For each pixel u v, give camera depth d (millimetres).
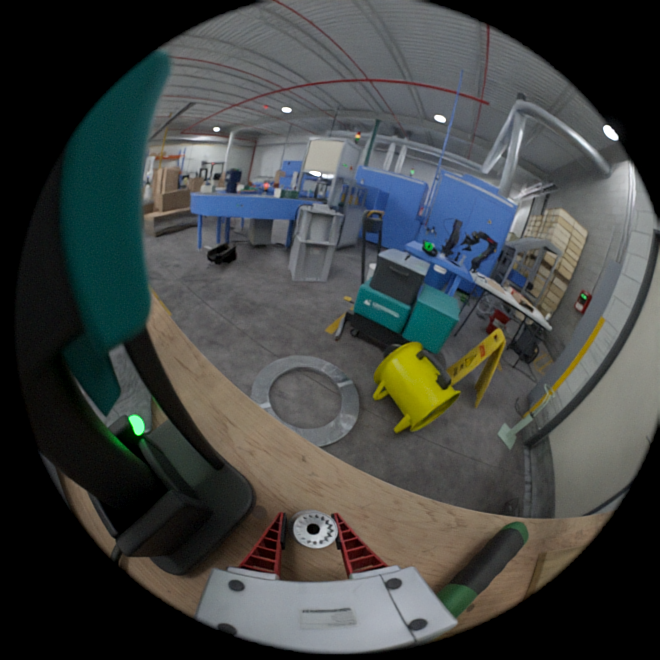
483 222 2971
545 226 2771
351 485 138
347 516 114
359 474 148
